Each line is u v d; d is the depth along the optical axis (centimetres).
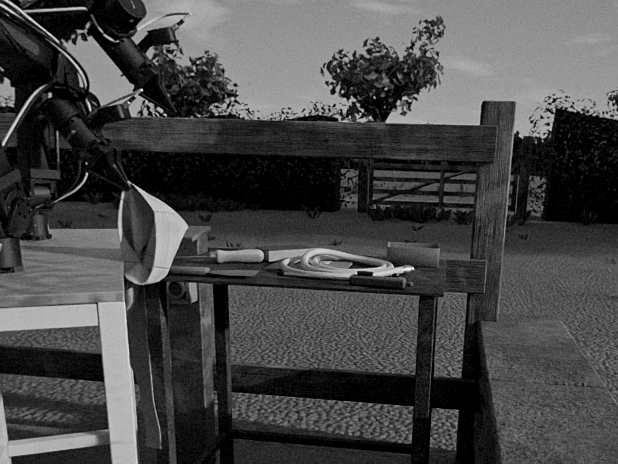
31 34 101.3
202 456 149.4
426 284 118.7
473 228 169.5
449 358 304.3
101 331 89.7
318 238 774.9
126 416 94.2
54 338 315.3
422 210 1044.3
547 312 410.1
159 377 123.5
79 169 135.6
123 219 119.9
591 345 335.1
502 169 164.4
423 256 137.7
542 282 519.7
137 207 118.9
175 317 171.8
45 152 134.4
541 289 488.9
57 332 326.2
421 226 912.2
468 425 184.3
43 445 170.2
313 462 192.1
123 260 116.2
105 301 88.9
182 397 178.0
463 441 185.8
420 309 113.0
